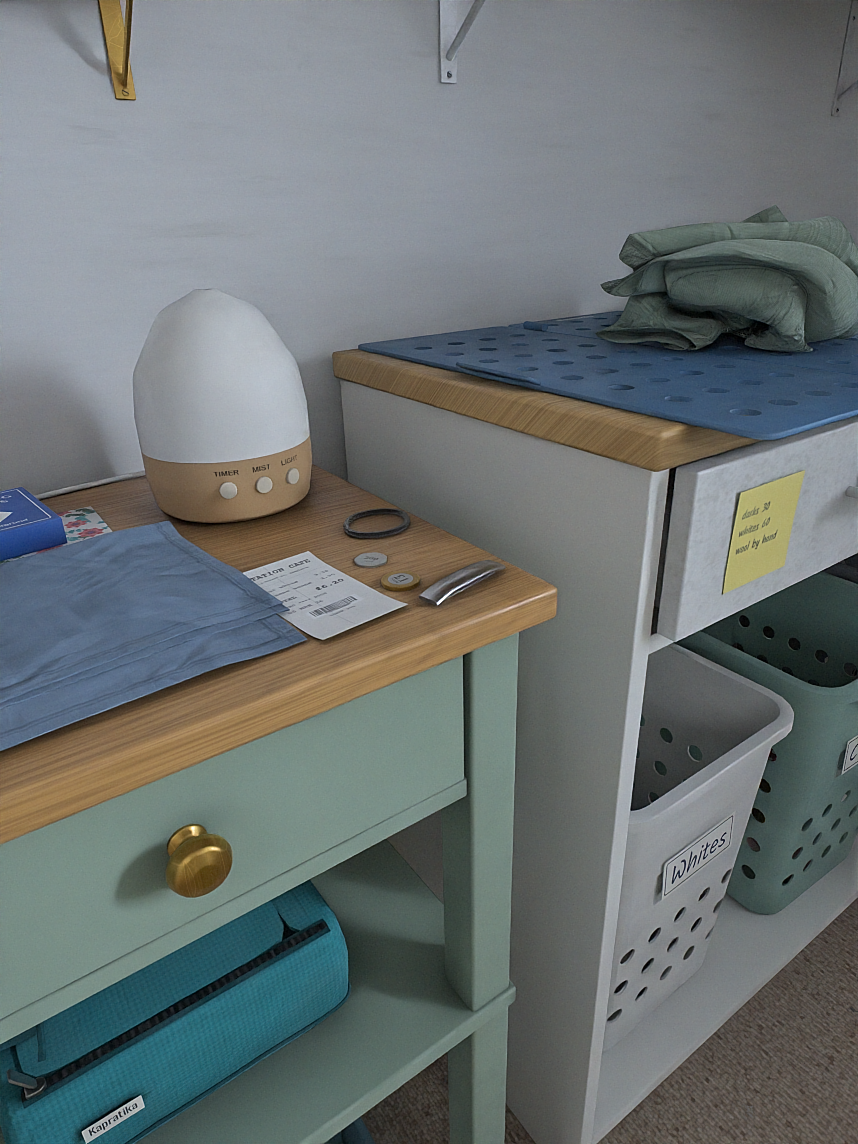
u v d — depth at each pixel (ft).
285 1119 1.667
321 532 1.704
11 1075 1.402
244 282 2.272
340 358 2.385
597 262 3.071
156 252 2.103
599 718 1.842
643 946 2.617
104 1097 1.518
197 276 2.188
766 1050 3.111
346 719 1.301
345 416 2.518
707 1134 2.834
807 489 1.775
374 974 1.981
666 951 2.784
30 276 1.949
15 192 1.871
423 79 2.382
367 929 2.108
